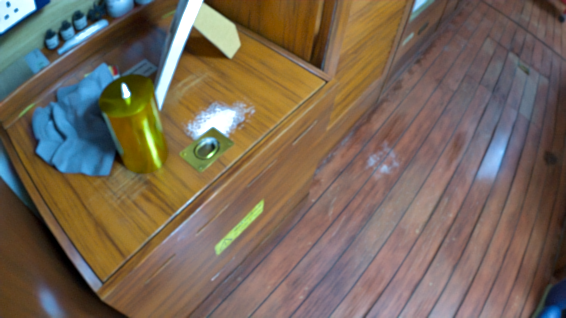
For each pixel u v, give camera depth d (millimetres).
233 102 591
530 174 1155
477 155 1179
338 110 944
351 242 962
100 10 680
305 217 993
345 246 952
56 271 399
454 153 1172
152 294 509
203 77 620
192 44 671
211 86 609
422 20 1236
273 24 660
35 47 631
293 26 631
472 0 1925
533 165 1183
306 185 894
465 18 1754
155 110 437
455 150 1181
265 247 919
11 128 521
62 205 454
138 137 434
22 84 531
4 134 512
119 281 406
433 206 1044
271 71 642
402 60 1342
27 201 745
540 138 1278
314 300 860
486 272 923
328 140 1030
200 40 679
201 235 536
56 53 641
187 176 505
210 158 524
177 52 451
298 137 643
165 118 561
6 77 562
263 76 632
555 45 1828
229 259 734
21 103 545
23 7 482
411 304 865
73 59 604
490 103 1353
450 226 1008
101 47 650
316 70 654
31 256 326
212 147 547
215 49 666
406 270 921
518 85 1466
